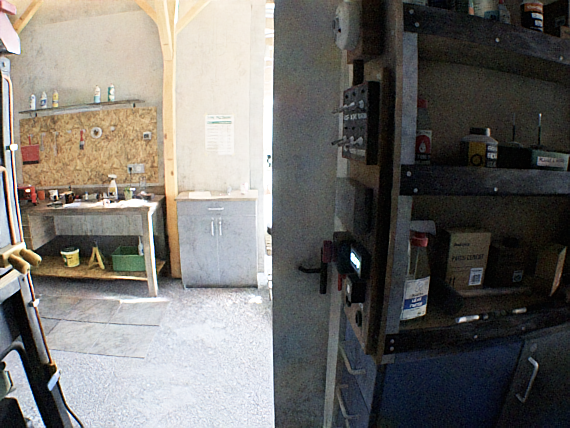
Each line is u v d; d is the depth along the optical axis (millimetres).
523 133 904
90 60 3368
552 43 597
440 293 827
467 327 716
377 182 649
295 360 1237
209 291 3558
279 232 1125
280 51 964
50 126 3447
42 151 3458
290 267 1155
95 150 3569
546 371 792
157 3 2763
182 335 2735
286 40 953
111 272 3404
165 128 3435
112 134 3554
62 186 3629
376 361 712
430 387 749
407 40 579
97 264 3533
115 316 2930
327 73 997
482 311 825
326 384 1206
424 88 844
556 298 785
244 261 3551
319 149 1065
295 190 1098
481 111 875
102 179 3644
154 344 2576
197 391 2094
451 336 715
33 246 3143
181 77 3527
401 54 584
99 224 3767
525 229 999
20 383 1879
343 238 793
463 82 845
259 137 3742
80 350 2362
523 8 653
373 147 638
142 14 3325
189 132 3660
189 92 3570
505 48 592
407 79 594
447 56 749
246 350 2586
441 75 835
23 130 3412
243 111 3668
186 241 3453
